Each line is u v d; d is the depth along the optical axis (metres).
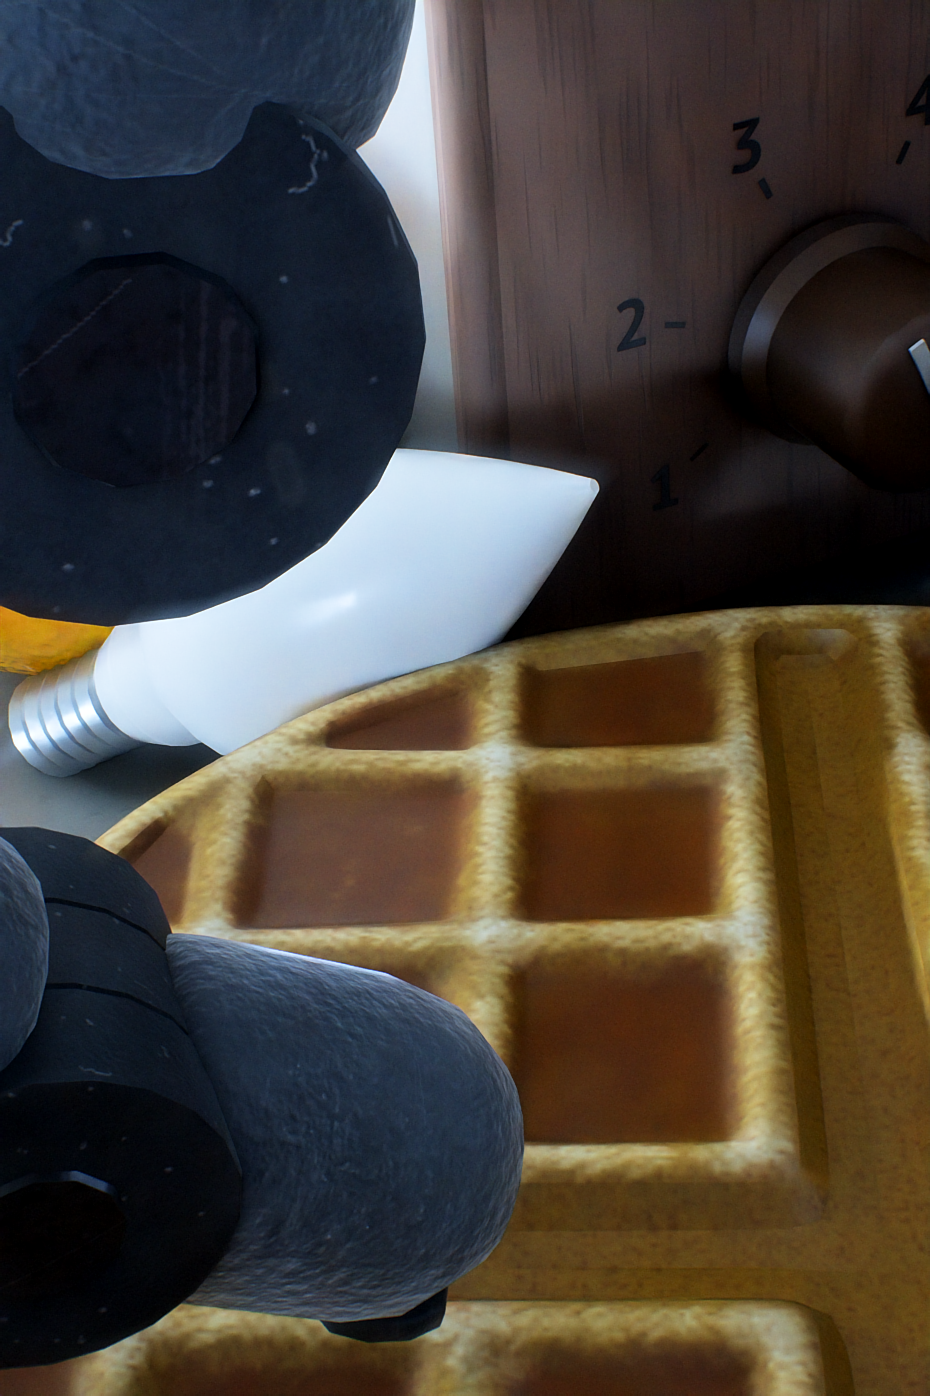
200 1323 0.164
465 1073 0.142
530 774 0.214
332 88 0.079
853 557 0.279
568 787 0.213
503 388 0.242
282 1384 0.161
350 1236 0.135
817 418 0.240
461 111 0.222
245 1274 0.135
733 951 0.192
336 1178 0.134
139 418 0.082
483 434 0.245
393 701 0.225
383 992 0.143
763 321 0.244
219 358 0.082
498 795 0.211
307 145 0.079
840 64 0.237
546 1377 0.159
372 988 0.143
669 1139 0.177
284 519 0.087
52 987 0.127
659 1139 0.177
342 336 0.083
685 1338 0.160
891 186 0.248
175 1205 0.129
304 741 0.220
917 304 0.233
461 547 0.222
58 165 0.076
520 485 0.221
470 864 0.204
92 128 0.075
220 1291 0.137
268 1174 0.132
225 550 0.087
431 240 0.246
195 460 0.084
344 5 0.077
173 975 0.136
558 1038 0.187
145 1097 0.123
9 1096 0.120
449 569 0.222
